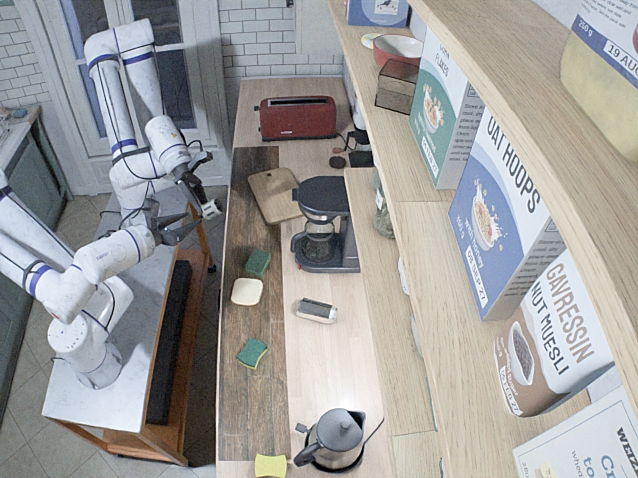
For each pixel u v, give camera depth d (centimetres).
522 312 42.1
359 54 97.1
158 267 169.6
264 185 180.1
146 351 145.7
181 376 195.8
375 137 75.0
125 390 135.3
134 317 154.3
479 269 52.5
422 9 42.7
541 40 38.6
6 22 186.6
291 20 217.1
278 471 107.9
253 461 111.8
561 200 22.5
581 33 26.9
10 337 201.6
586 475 27.8
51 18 192.6
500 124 29.4
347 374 130.6
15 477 169.9
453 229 61.5
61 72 222.3
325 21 139.5
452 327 51.3
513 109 27.6
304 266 152.3
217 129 272.4
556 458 32.3
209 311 244.5
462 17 39.9
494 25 39.5
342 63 242.1
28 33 192.2
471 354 48.9
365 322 142.6
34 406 195.9
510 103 28.2
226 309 143.7
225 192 307.0
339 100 228.7
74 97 239.1
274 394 125.4
